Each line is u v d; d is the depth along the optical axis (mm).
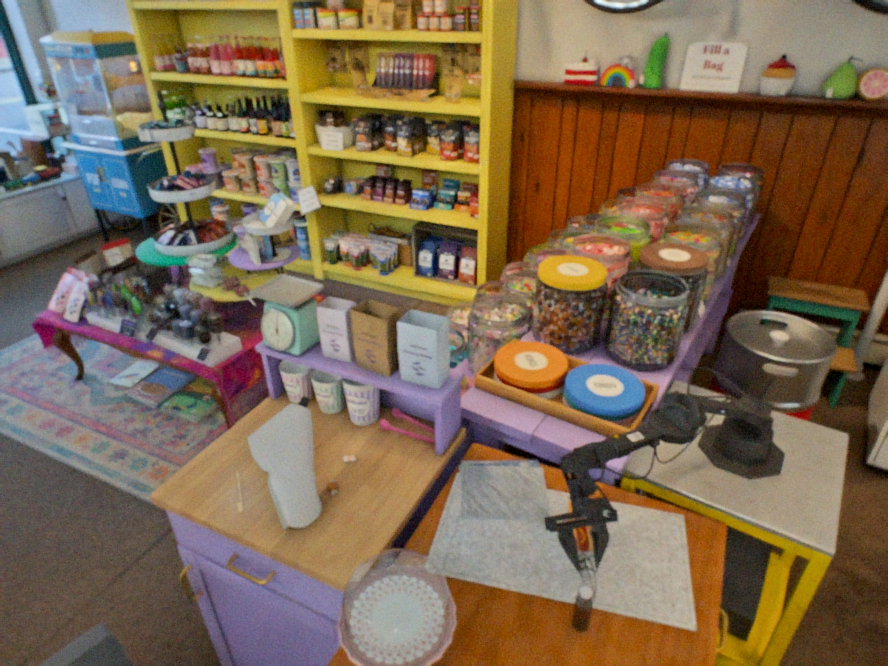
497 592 1179
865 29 2571
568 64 3095
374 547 1229
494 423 1610
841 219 2931
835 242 2990
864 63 2627
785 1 2647
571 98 3211
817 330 2401
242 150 4182
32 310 3849
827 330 3160
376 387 1527
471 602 1161
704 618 1127
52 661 1340
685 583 1188
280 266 2961
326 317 1460
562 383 1681
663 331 1728
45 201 4590
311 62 3603
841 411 2857
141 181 4424
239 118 3876
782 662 1804
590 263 1886
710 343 3270
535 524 1323
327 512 1313
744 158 2994
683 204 2579
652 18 2904
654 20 2905
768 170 2971
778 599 1764
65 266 4460
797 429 1631
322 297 3053
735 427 1517
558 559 1241
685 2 2814
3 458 2630
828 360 2204
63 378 3159
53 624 1937
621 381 1632
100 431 2775
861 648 1840
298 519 1258
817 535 1318
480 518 1333
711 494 1427
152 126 2719
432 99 3281
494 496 1390
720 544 1275
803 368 2188
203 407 2869
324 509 1320
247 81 3694
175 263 2800
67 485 2482
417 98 3277
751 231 2846
